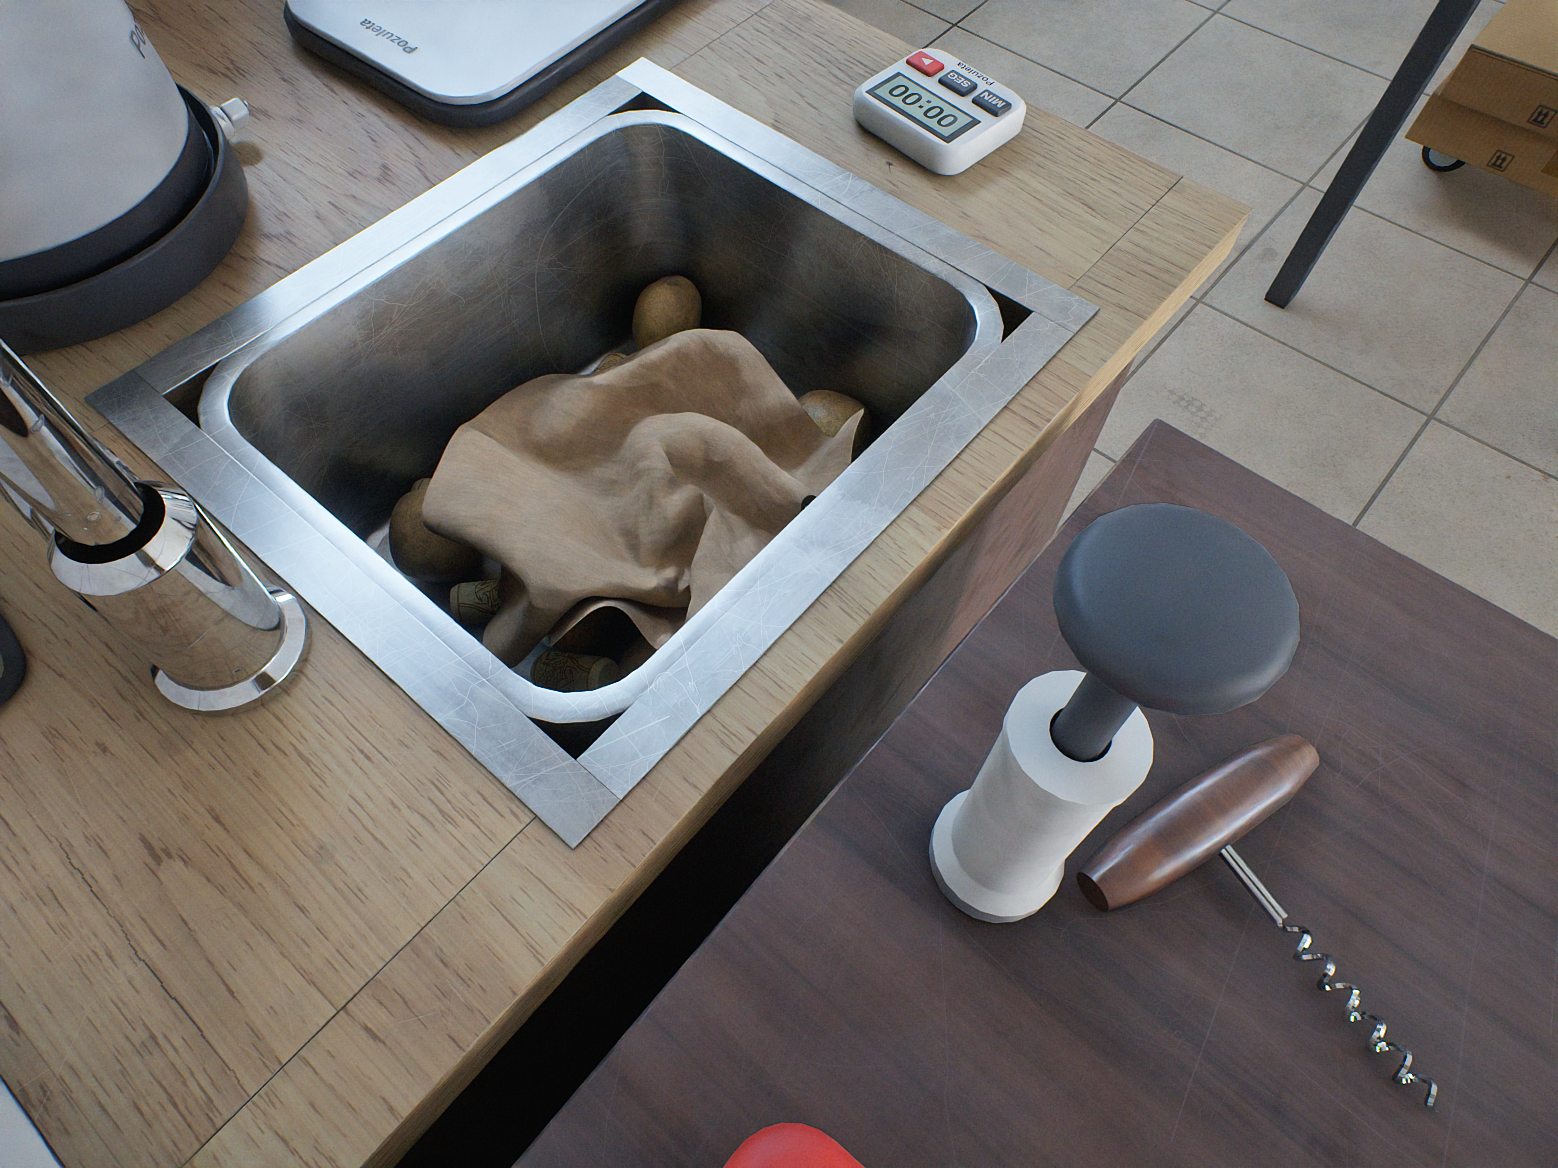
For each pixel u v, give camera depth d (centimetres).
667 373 53.1
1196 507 41.1
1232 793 32.5
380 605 38.1
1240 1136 29.5
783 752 46.9
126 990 31.2
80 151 40.2
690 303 59.9
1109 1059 30.4
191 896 32.6
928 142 50.7
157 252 43.6
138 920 32.3
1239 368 166.8
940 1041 30.6
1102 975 31.6
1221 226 49.9
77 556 32.0
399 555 51.8
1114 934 32.3
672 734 35.5
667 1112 29.6
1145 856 31.4
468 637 37.5
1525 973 31.9
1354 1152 29.3
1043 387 44.4
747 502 48.3
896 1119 29.5
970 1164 29.0
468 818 34.0
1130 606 18.3
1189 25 217.7
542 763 34.9
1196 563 18.7
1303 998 31.4
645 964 50.0
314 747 35.3
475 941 32.0
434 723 35.8
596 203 55.6
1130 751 24.2
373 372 50.2
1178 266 48.4
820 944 32.0
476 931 32.1
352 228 49.2
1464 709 36.5
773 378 52.7
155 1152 29.0
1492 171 172.3
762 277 56.8
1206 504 41.2
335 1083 29.9
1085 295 47.4
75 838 33.6
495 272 52.7
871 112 52.3
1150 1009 31.2
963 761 35.3
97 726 35.6
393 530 52.0
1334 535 40.4
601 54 55.9
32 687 36.4
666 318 59.1
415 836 33.7
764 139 53.0
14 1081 30.0
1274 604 18.4
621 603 45.5
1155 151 195.9
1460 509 152.3
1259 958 32.0
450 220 49.5
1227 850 32.5
